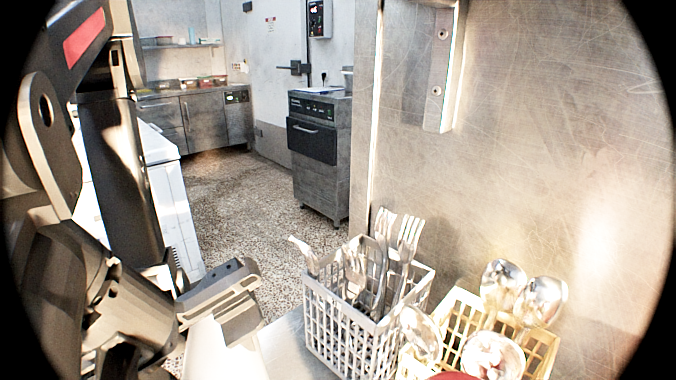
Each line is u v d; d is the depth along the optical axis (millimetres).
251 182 3010
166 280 322
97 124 272
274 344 395
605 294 240
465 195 324
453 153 320
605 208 226
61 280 104
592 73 208
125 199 296
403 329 244
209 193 2768
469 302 307
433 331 222
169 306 180
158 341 164
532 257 286
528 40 235
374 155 406
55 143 102
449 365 356
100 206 287
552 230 265
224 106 3447
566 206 251
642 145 194
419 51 314
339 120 1837
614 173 215
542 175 260
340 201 2095
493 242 314
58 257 109
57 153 103
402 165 376
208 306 196
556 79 229
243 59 3551
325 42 2469
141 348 151
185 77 3640
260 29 2970
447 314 322
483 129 289
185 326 193
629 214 213
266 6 2787
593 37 199
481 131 291
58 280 102
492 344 199
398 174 385
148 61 3281
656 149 186
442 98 287
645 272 209
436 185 348
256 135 3626
